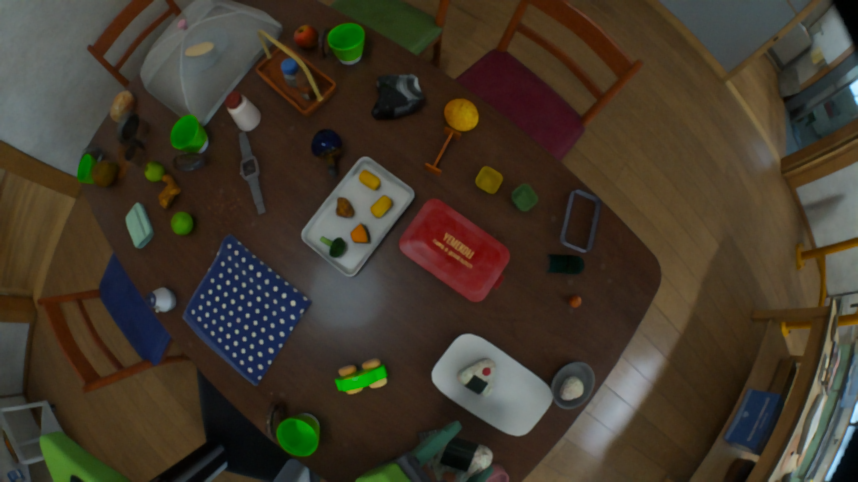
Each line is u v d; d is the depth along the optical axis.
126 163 0.734
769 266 1.519
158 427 1.306
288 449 0.579
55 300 0.689
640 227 1.518
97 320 1.370
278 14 0.803
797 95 1.501
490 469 0.358
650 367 1.421
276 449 1.085
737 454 1.101
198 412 1.338
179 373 1.362
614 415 1.385
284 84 0.761
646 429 1.370
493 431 0.672
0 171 1.471
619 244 0.735
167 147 0.742
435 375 0.673
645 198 1.541
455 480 0.361
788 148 1.700
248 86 0.767
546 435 0.671
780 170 1.648
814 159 1.138
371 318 0.701
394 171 0.743
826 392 0.515
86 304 1.378
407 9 1.122
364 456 0.657
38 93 0.761
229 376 0.672
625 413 1.386
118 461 1.233
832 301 0.640
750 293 1.487
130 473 1.228
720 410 1.374
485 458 0.357
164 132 0.748
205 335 0.675
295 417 0.600
